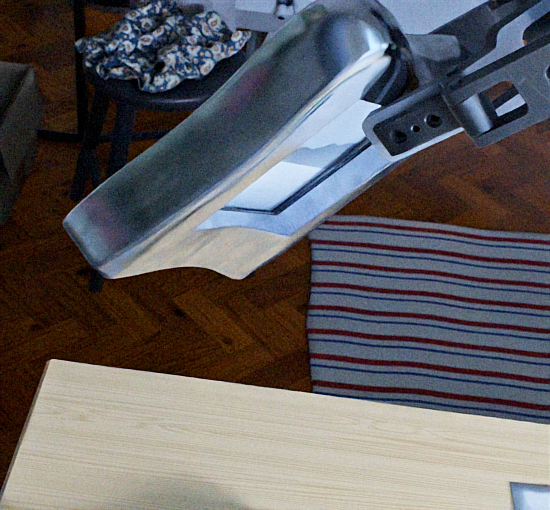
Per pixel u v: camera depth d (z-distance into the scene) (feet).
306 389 6.058
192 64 5.737
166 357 6.153
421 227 7.214
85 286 6.547
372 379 6.125
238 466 2.032
